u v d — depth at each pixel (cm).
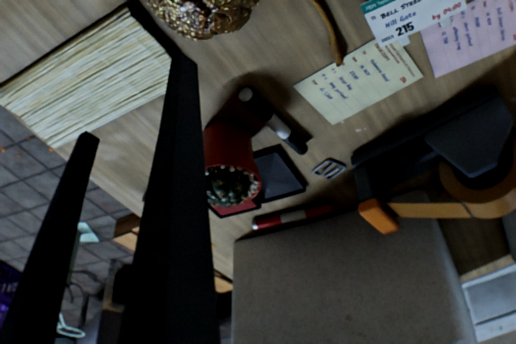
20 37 49.6
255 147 59.4
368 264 59.5
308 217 66.6
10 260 246.8
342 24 48.0
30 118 56.1
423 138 55.3
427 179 64.2
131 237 197.3
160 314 5.8
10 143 178.0
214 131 54.6
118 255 231.5
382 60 50.5
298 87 52.8
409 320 50.3
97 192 195.4
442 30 48.1
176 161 8.6
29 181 193.4
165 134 9.5
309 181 63.8
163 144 9.2
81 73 51.4
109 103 53.9
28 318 8.9
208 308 6.4
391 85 52.7
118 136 58.6
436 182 64.8
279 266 66.1
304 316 57.7
